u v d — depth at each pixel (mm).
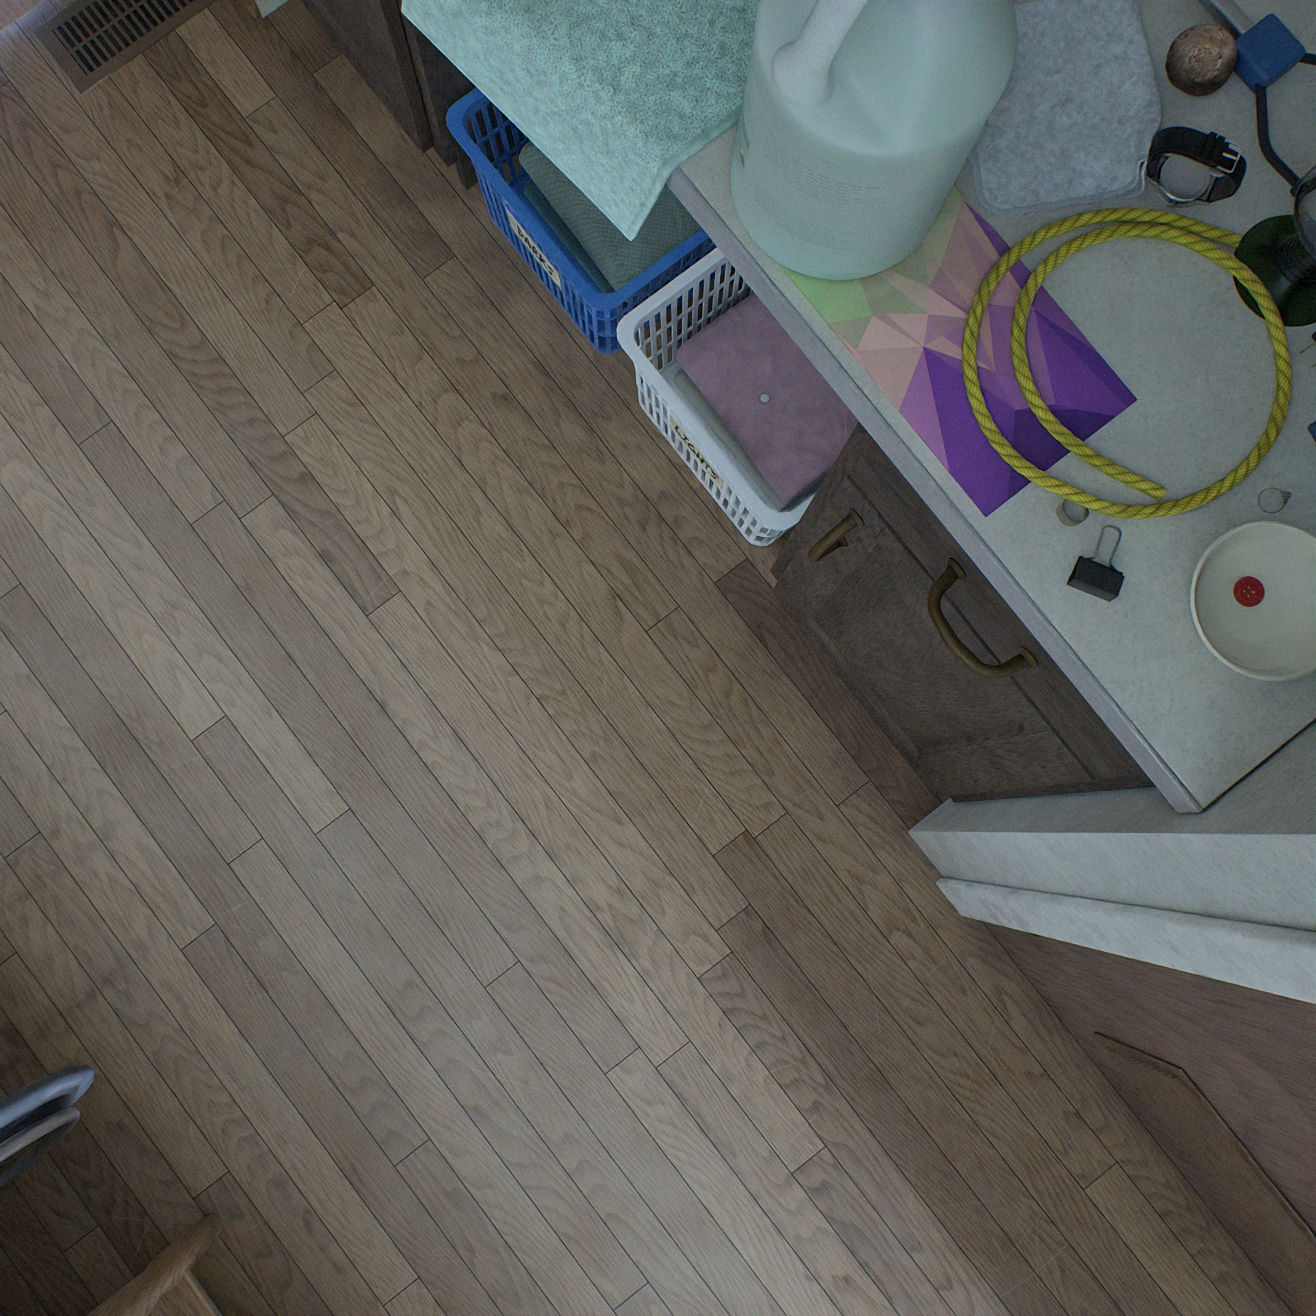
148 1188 1799
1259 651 969
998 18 789
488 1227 1796
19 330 1929
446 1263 1791
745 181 951
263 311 1934
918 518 1110
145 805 1855
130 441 1912
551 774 1863
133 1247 1791
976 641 1191
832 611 1596
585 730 1870
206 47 1978
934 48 765
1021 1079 1822
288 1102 1813
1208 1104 1411
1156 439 995
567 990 1831
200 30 1981
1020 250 998
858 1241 1797
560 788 1861
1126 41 1018
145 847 1849
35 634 1881
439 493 1906
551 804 1859
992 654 1184
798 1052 1824
